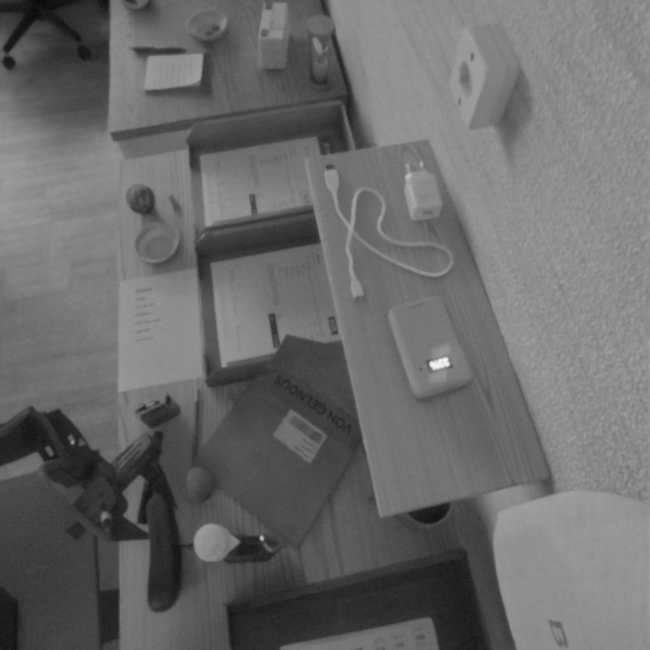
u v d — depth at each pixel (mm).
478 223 525
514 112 413
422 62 608
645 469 324
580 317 369
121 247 892
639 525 257
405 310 502
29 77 2151
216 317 821
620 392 336
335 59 1070
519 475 453
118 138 1003
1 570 672
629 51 280
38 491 715
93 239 1782
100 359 1584
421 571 661
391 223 574
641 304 303
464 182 543
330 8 1139
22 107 2074
